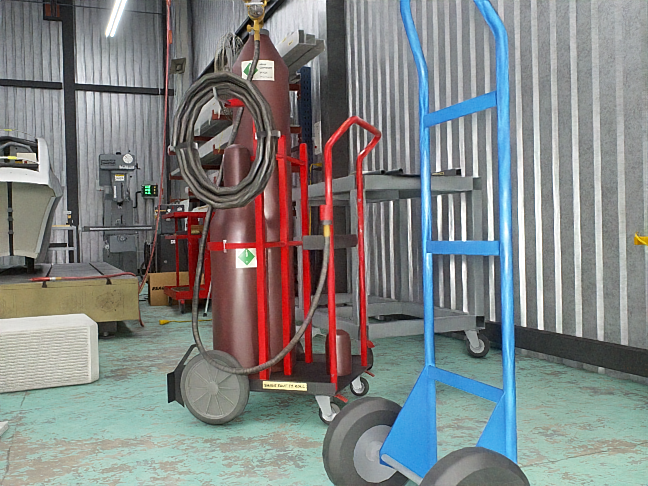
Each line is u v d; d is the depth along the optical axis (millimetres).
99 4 10806
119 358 3539
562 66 3039
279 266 2503
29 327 2876
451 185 3230
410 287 4452
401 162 4500
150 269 7251
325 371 2488
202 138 8542
